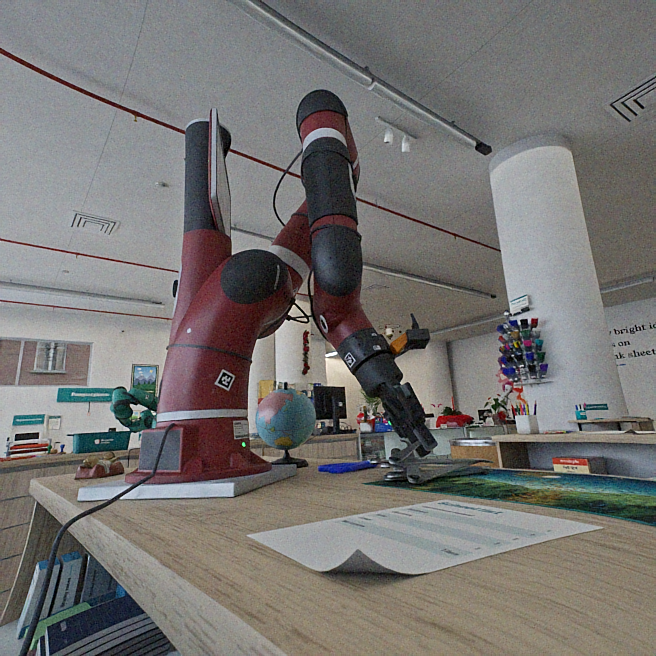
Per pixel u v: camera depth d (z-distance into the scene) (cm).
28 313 1023.7
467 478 57.5
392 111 441.2
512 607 18.2
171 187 554.7
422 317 1296.1
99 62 374.4
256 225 663.8
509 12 350.1
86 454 298.9
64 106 420.1
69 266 789.4
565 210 467.7
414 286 997.7
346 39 358.9
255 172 530.3
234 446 61.7
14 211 600.5
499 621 17.1
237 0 306.1
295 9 333.2
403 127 465.3
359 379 73.5
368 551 26.2
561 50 388.2
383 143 489.1
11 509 273.4
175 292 69.9
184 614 22.4
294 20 341.2
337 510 39.8
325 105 83.2
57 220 625.8
